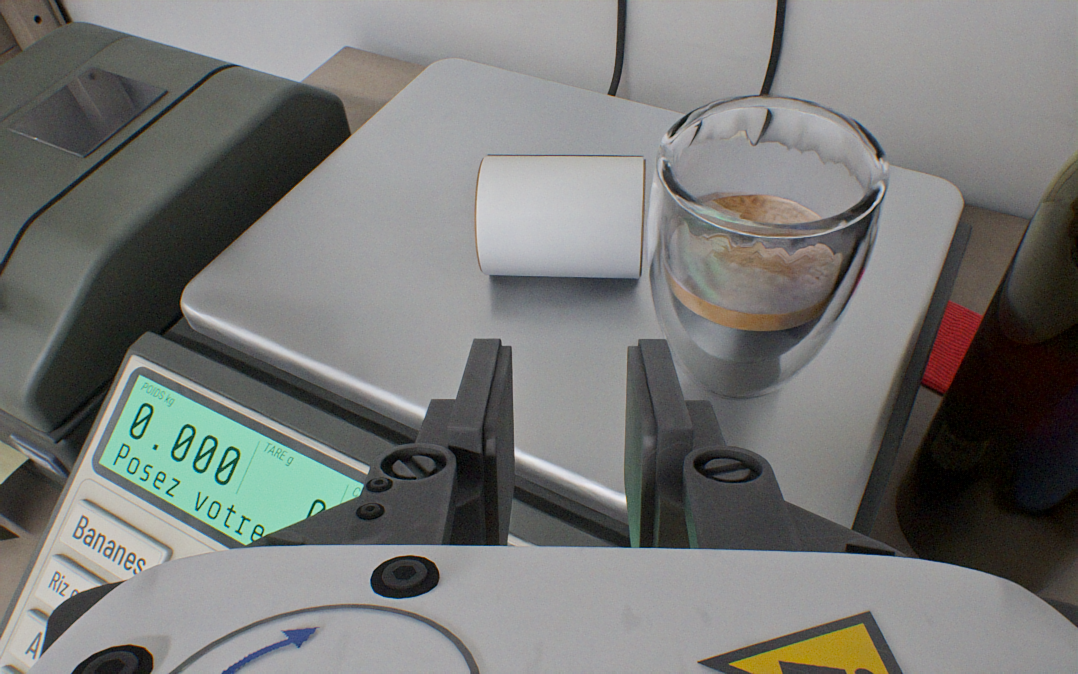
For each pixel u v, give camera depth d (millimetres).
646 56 614
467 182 389
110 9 903
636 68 625
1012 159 533
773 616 75
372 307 340
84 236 358
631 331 322
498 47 676
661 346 153
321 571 84
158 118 410
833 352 309
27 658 324
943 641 72
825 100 568
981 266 513
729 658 69
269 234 374
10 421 379
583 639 72
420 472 120
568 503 298
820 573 83
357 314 338
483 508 127
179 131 399
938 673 68
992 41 491
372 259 359
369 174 398
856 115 565
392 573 81
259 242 371
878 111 555
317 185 395
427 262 355
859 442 283
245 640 73
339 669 69
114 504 332
